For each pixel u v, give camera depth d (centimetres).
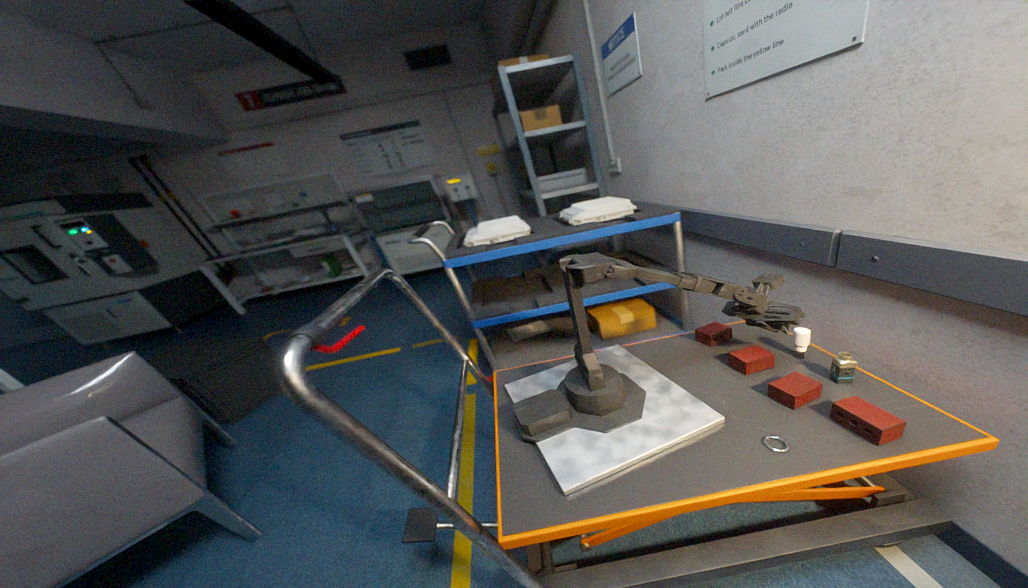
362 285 61.6
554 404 71.1
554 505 56.0
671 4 95.9
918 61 50.6
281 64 336.6
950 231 53.9
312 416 38.3
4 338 430.7
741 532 81.9
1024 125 43.1
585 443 65.1
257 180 381.3
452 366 183.0
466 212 424.5
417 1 284.8
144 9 229.2
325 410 38.6
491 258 117.0
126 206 344.1
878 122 58.1
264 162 373.6
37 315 422.3
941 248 54.0
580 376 74.9
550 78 185.0
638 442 63.0
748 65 78.3
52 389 110.0
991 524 63.0
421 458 124.1
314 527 105.3
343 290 397.5
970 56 45.5
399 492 111.7
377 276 68.3
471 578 83.5
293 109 354.7
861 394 65.6
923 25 48.8
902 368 68.8
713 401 71.1
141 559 106.1
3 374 153.9
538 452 67.0
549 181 195.4
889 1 51.4
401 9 292.2
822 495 67.9
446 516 49.5
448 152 390.6
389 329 251.9
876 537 64.2
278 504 116.5
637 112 134.9
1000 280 48.7
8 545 71.3
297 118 355.3
